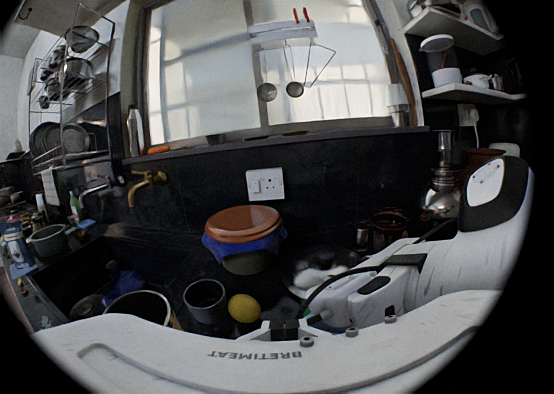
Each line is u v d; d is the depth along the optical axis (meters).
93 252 0.522
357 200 0.511
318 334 0.062
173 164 0.596
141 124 0.667
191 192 0.599
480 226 0.055
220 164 0.567
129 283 0.516
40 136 0.513
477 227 0.058
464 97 0.316
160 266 0.555
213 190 0.584
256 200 0.531
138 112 0.660
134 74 0.679
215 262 0.444
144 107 0.725
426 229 0.328
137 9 0.616
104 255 0.575
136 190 0.464
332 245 0.411
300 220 0.550
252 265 0.366
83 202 0.442
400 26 0.397
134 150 0.639
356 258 0.333
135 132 0.637
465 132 0.387
